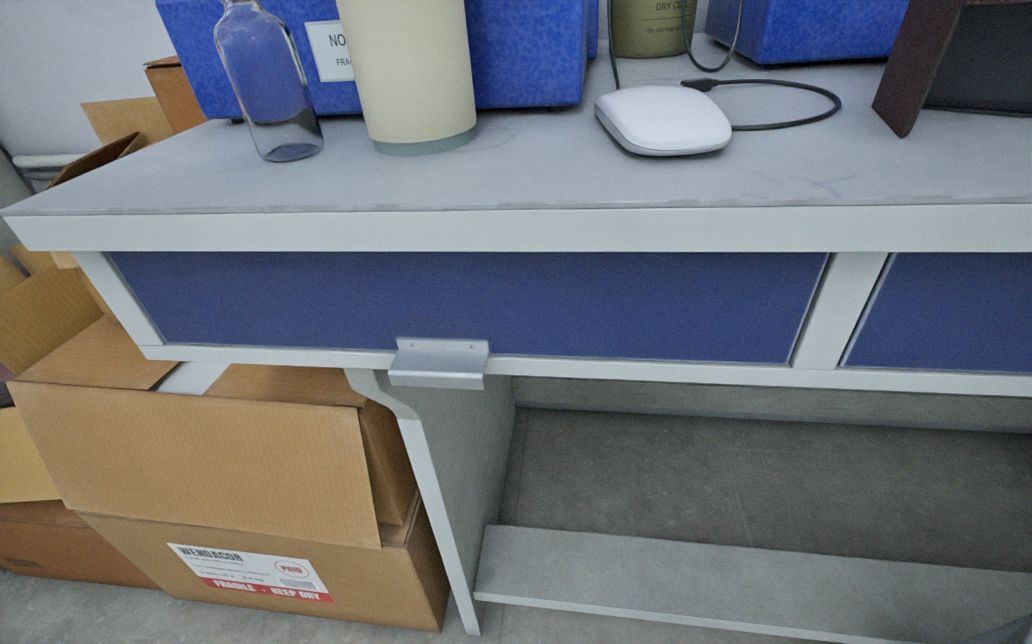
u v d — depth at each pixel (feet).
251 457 1.631
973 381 0.827
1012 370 0.806
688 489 2.867
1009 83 0.795
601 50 1.742
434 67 0.809
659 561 2.166
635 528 2.697
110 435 1.712
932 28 0.717
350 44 0.813
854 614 1.939
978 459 2.883
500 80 1.015
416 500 1.966
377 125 0.873
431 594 2.162
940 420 2.880
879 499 2.727
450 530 1.724
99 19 2.254
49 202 0.832
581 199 0.670
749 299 0.793
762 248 0.669
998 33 0.776
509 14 0.939
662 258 0.769
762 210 0.636
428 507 1.647
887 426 3.125
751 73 1.243
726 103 1.023
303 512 1.691
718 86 1.154
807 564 2.108
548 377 3.137
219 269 0.912
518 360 0.945
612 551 2.219
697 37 1.823
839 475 2.867
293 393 1.569
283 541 1.944
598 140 0.882
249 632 2.410
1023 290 0.718
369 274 0.870
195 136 1.143
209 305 0.975
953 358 0.808
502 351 0.941
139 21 2.235
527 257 0.802
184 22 1.049
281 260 0.878
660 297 0.814
